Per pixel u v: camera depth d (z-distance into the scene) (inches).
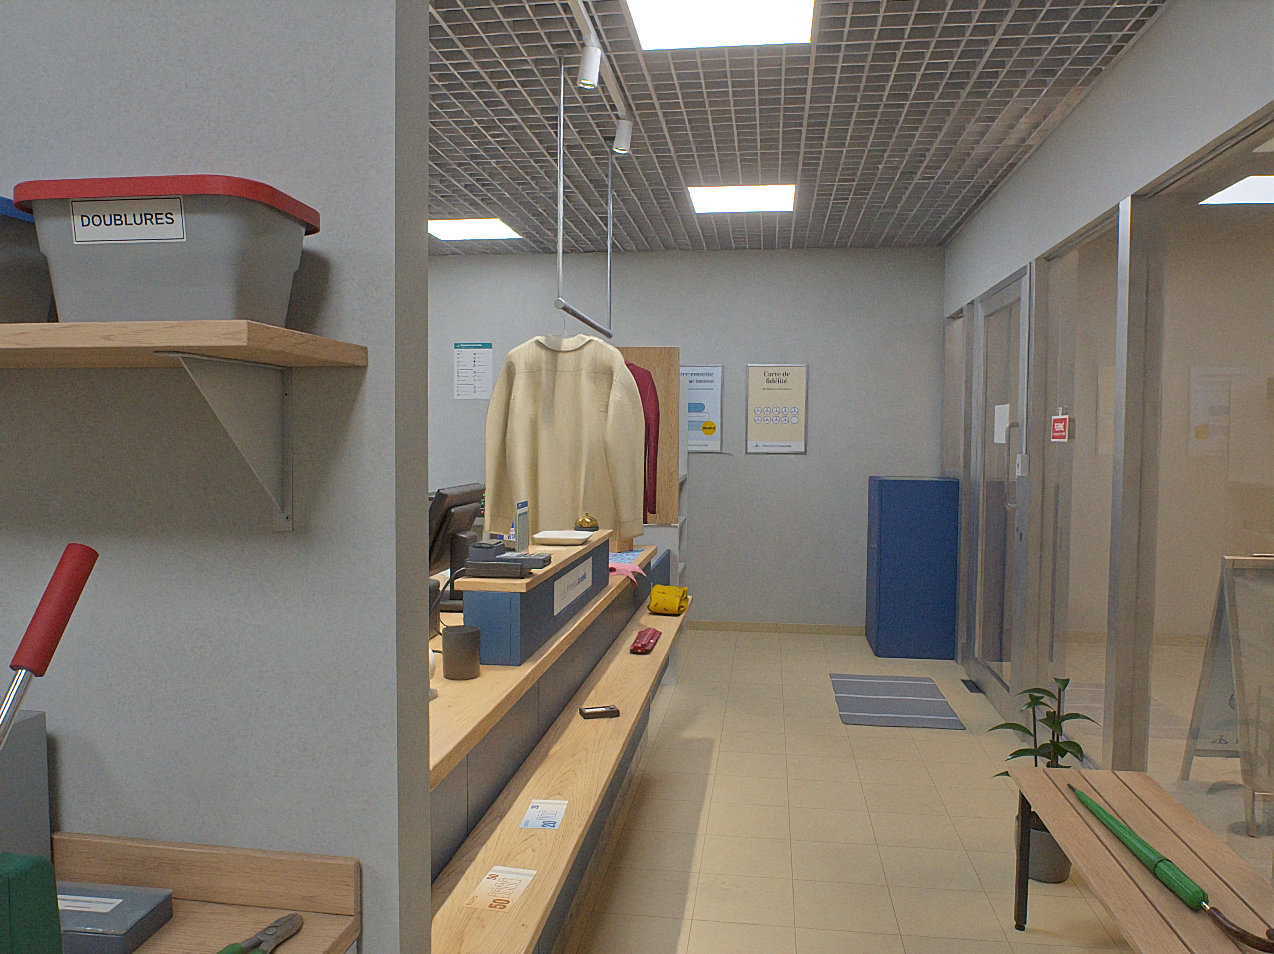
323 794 40.87
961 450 230.59
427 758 43.96
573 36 122.80
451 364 277.24
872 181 191.83
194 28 40.06
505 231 242.66
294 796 41.07
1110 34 122.34
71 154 41.15
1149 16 114.33
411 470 41.53
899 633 236.90
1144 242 122.94
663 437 206.94
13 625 42.67
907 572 235.92
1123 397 124.85
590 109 152.02
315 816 40.98
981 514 210.65
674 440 206.63
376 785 40.50
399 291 39.84
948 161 178.41
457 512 103.96
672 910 110.15
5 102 41.50
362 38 39.03
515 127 161.94
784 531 265.90
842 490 263.11
